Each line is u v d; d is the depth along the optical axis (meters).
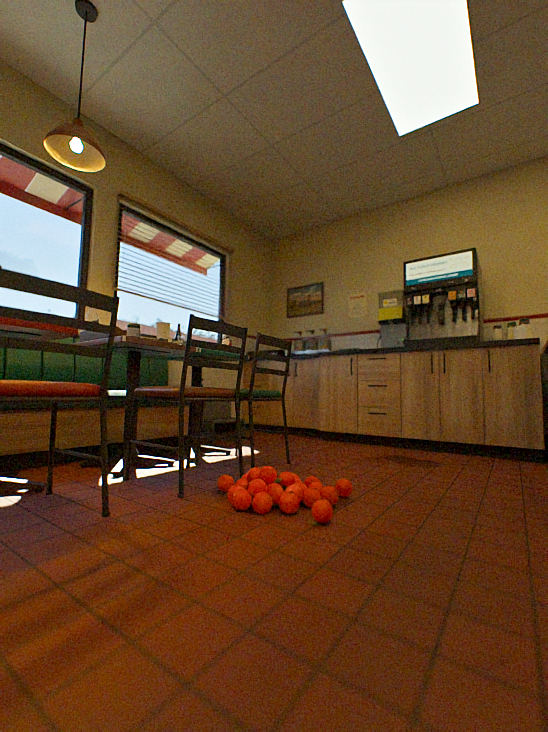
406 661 0.582
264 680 0.538
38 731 0.451
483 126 2.779
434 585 0.818
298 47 2.174
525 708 0.497
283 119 2.745
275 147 3.058
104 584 0.797
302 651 0.600
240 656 0.586
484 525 1.210
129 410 2.055
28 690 0.512
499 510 1.376
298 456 2.500
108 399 2.249
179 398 1.539
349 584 0.816
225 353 2.359
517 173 3.214
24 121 2.389
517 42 2.119
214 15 1.999
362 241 4.075
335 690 0.522
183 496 1.472
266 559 0.932
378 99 2.544
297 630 0.653
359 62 2.265
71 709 0.483
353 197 3.807
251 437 1.933
